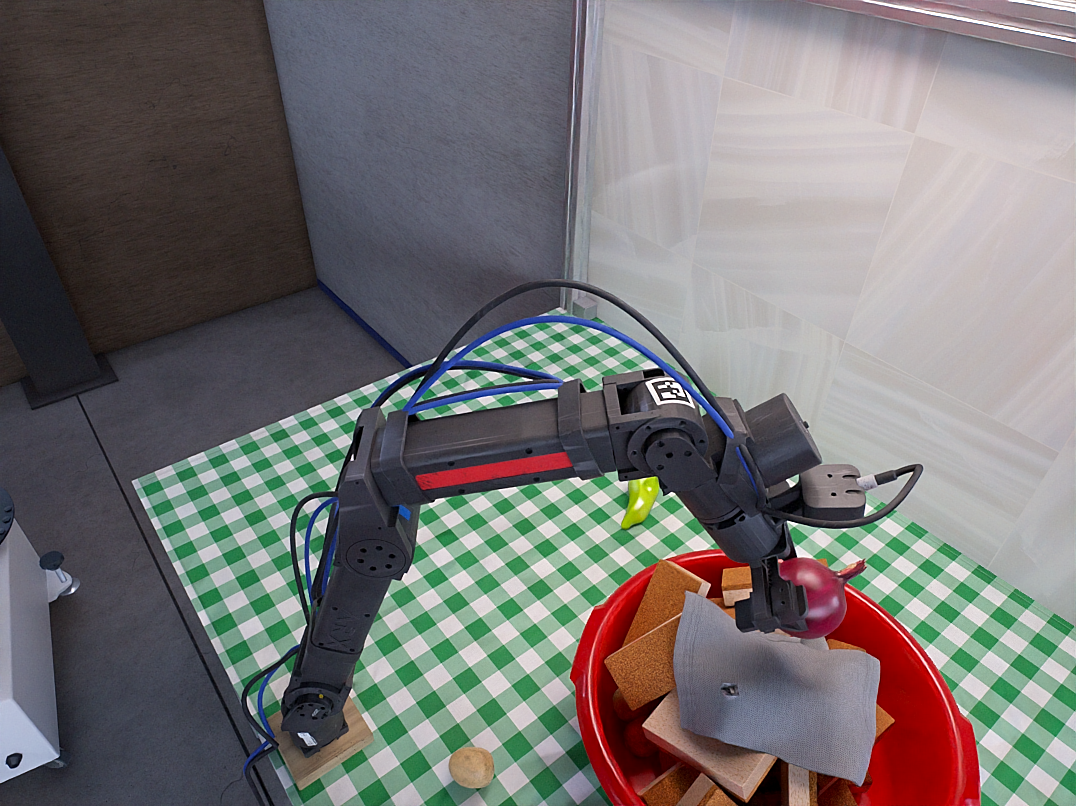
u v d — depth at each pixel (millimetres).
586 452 547
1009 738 869
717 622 773
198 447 2394
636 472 563
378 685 909
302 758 820
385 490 573
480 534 1100
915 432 1072
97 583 1972
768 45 1023
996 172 857
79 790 1559
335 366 2752
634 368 1435
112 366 2730
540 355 1464
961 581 1047
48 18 2183
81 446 2389
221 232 2827
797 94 1017
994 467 996
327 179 2661
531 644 957
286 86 2635
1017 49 795
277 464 1210
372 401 1342
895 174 951
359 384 2669
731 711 702
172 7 2361
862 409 1130
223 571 1040
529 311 1910
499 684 912
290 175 2882
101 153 2444
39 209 2416
